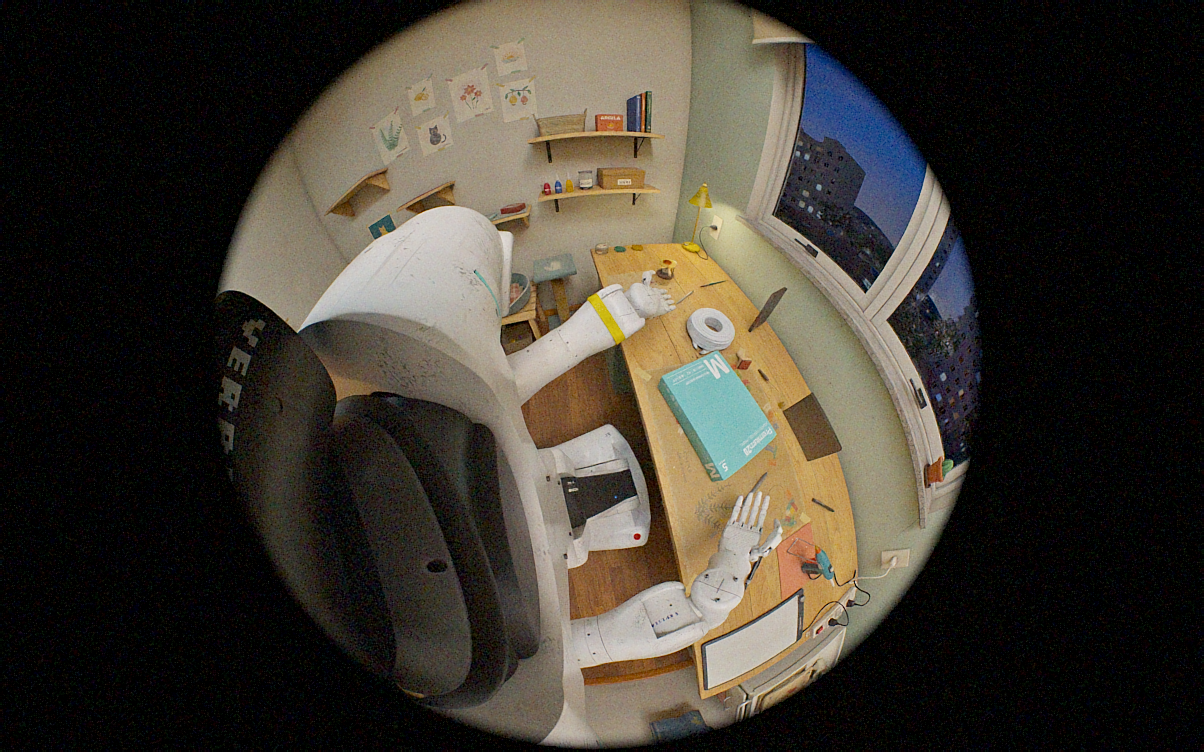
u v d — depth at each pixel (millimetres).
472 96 388
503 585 51
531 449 135
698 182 854
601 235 1294
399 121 309
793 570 227
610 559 822
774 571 248
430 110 355
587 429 1257
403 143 433
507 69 311
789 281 552
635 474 816
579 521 349
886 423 211
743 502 372
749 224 628
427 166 619
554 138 617
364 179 389
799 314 542
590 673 331
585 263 1466
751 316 726
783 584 212
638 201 1112
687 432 482
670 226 1284
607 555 837
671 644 89
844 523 242
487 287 89
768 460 426
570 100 542
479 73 282
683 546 342
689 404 478
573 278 1560
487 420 94
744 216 661
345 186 397
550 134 609
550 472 245
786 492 365
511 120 576
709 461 413
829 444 322
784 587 205
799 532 288
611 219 1203
